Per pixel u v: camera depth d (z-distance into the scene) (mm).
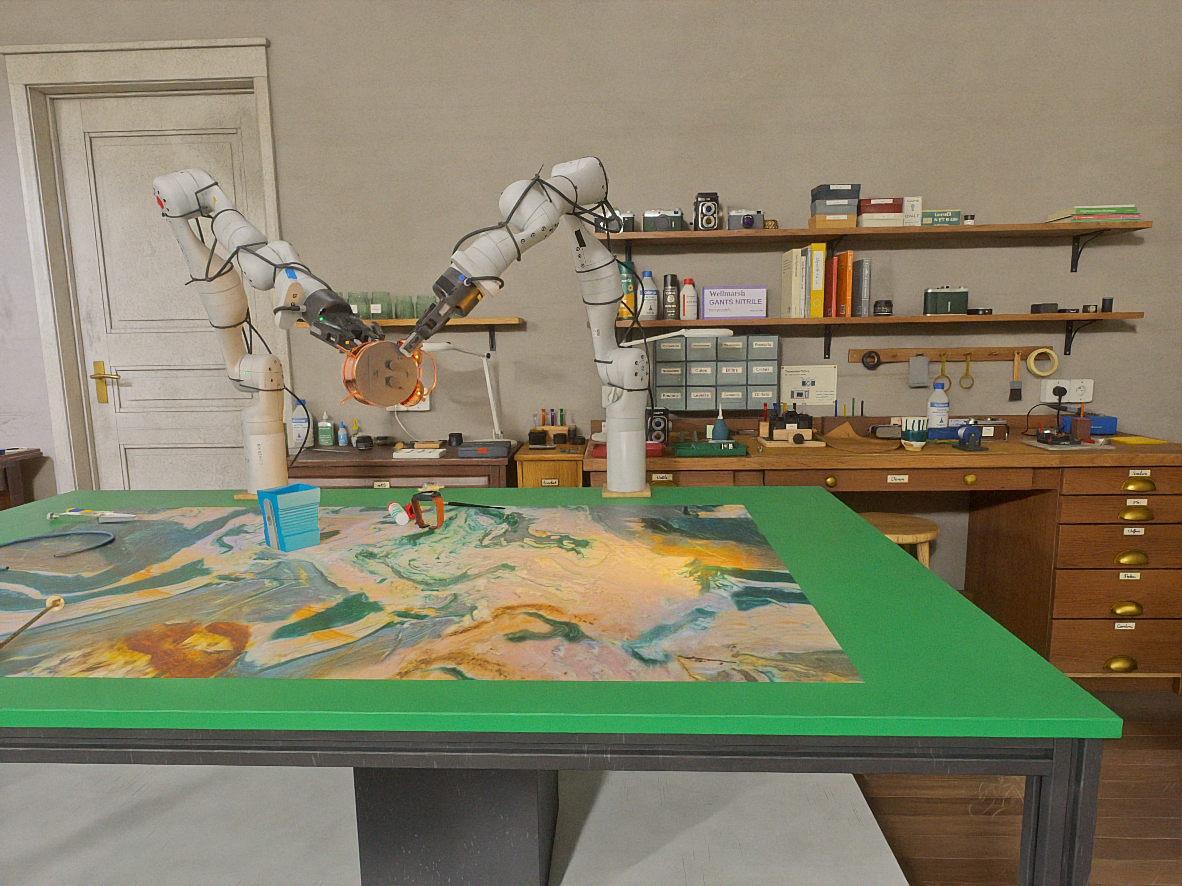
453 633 936
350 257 2773
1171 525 2213
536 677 811
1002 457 2177
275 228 2751
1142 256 2665
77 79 2696
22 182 2759
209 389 2986
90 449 3008
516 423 2844
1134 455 2161
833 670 816
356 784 1129
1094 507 2213
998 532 2588
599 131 2671
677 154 2673
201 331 2948
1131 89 2583
